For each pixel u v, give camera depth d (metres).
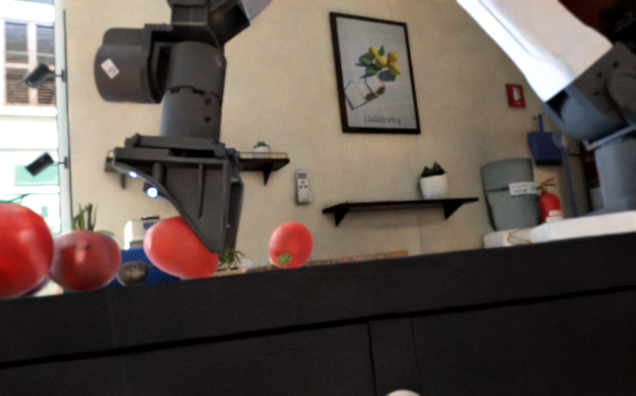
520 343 0.261
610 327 0.269
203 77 0.460
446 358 0.255
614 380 0.264
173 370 0.239
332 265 0.253
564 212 3.104
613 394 0.263
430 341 0.256
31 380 0.231
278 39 2.423
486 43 3.057
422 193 2.551
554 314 0.266
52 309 0.234
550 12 0.461
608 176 0.457
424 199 2.435
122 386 0.235
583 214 3.179
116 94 0.475
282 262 0.586
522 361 0.260
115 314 0.237
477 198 2.542
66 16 2.012
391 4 2.777
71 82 1.978
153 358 0.239
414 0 2.857
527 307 0.265
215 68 0.471
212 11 0.462
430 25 2.879
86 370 0.234
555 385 0.260
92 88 2.009
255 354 0.244
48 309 0.234
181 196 0.423
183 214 0.416
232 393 0.241
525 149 3.048
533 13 0.461
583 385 0.262
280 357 0.246
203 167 0.418
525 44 0.467
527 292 0.263
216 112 0.466
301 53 2.467
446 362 0.255
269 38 2.402
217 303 0.243
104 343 0.234
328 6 2.587
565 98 0.484
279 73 2.394
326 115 2.470
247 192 2.218
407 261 0.258
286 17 2.464
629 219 0.379
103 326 0.235
